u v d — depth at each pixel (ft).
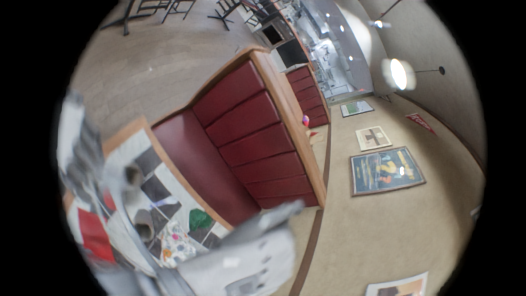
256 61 1.576
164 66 2.881
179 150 2.183
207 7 4.137
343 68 18.763
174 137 2.117
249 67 1.696
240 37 6.791
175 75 3.314
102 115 1.194
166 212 1.146
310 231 2.606
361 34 4.956
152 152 1.139
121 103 1.745
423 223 1.051
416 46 1.635
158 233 0.965
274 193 3.171
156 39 2.268
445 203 0.788
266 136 2.317
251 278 0.290
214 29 4.826
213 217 1.692
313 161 2.594
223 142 2.716
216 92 2.084
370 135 4.208
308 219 2.921
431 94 2.225
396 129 3.605
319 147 5.527
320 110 6.847
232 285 0.243
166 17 2.197
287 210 0.607
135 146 0.948
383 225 1.729
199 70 4.200
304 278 1.676
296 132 2.086
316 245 2.222
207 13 4.236
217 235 1.649
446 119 1.607
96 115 0.987
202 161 2.594
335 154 4.557
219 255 0.301
